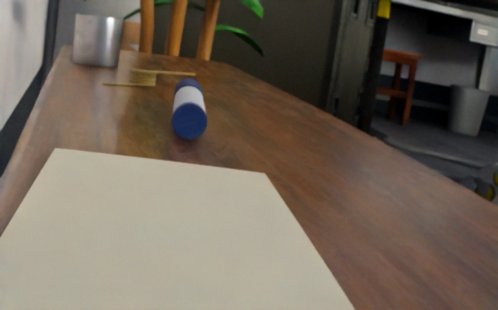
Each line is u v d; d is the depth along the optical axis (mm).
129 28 3069
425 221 272
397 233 250
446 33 4566
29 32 1667
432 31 4769
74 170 275
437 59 5007
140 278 177
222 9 1884
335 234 238
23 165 278
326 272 197
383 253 225
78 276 174
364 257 218
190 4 1197
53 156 294
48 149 311
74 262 183
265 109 534
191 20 1930
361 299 184
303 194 286
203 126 369
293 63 1846
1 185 253
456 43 4964
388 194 309
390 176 349
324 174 330
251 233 223
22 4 1388
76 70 646
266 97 618
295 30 1818
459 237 257
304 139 421
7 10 1126
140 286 173
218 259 197
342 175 334
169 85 610
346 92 2052
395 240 241
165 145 348
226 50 1913
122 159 302
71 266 180
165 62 856
